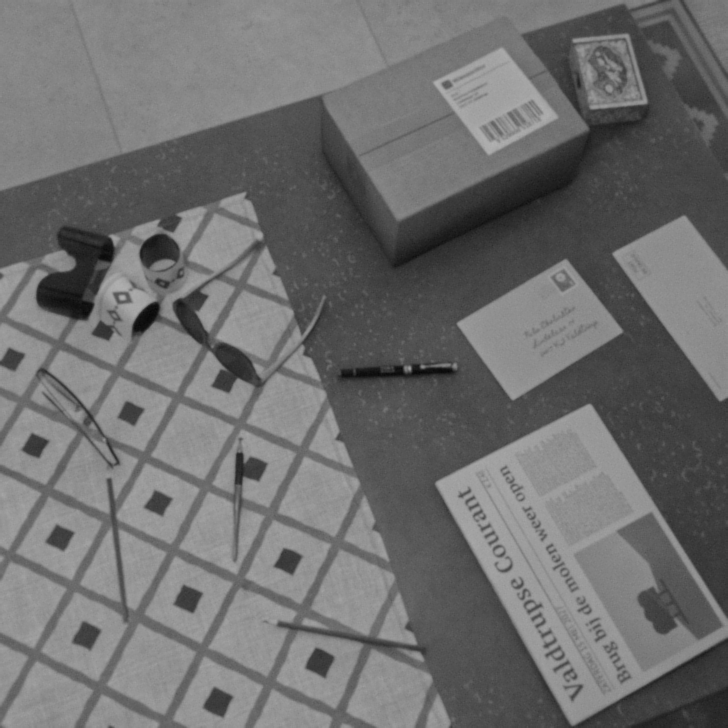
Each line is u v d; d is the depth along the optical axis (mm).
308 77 2416
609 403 1286
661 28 2478
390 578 1201
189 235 1363
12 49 2433
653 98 1455
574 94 1456
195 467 1247
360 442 1262
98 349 1301
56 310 1299
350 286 1340
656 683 1163
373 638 1169
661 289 1343
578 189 1399
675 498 1243
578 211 1386
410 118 1304
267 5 2492
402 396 1285
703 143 1429
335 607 1188
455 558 1212
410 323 1322
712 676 1167
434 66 1334
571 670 1159
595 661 1163
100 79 2405
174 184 1392
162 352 1301
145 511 1226
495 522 1220
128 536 1214
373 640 1168
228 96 2393
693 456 1262
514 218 1381
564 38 1492
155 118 2368
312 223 1373
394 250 1313
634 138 1430
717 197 1398
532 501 1230
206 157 1408
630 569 1202
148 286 1334
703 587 1196
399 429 1269
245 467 1248
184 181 1394
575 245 1367
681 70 2433
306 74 2419
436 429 1270
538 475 1242
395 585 1198
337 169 1382
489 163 1281
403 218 1253
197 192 1388
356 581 1199
